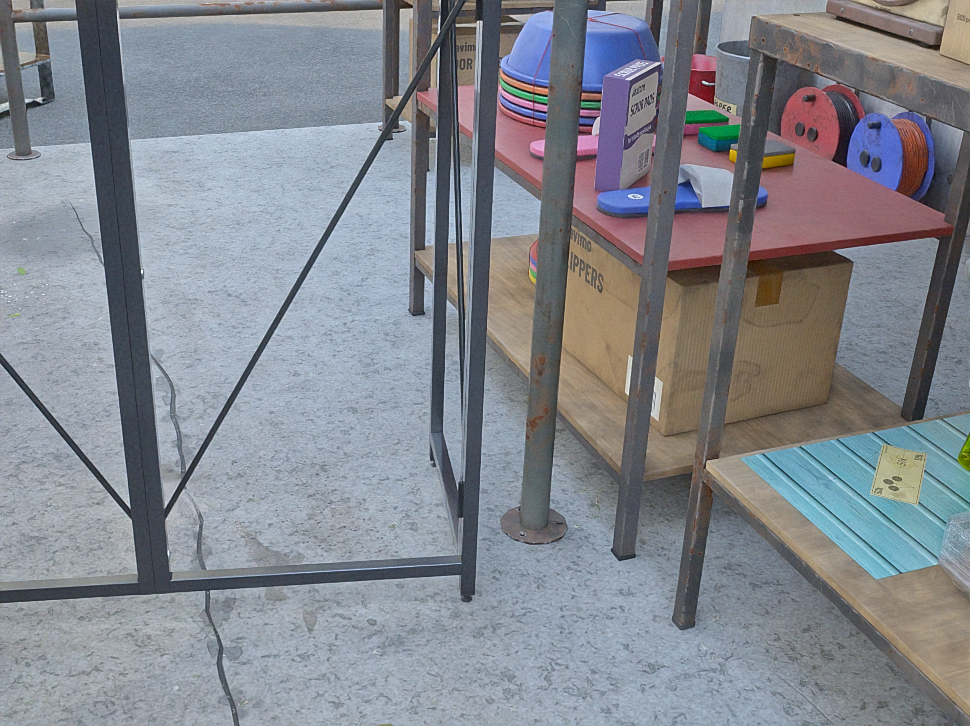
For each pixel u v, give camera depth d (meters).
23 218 3.282
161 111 4.283
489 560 1.975
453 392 2.487
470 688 1.703
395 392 2.478
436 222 2.006
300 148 3.948
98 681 1.686
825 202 2.028
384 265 3.083
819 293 2.038
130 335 1.588
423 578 1.925
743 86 3.894
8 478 2.137
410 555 1.979
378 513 2.084
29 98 4.368
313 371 2.547
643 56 2.350
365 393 2.469
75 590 1.753
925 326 2.041
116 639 1.766
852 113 3.700
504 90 2.440
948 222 1.958
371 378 2.529
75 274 2.955
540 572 1.951
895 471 1.686
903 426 1.803
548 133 1.750
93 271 2.976
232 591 1.876
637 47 2.342
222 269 3.019
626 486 1.926
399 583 1.911
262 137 4.041
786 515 1.579
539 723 1.647
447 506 1.984
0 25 3.569
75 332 2.669
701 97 4.203
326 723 1.632
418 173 2.663
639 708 1.681
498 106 2.497
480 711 1.663
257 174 3.693
